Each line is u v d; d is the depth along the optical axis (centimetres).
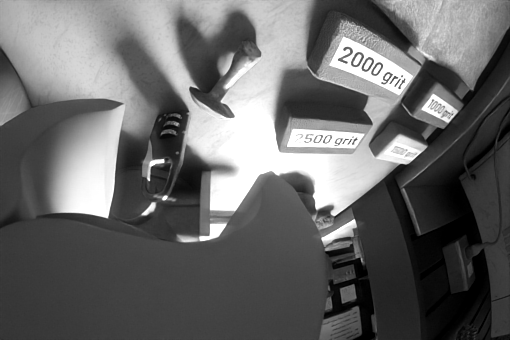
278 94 14.0
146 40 8.5
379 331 24.6
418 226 24.9
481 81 10.8
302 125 14.3
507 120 11.7
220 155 20.0
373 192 33.6
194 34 9.1
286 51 10.8
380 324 25.0
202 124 15.9
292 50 10.8
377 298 28.1
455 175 29.6
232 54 10.7
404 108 15.4
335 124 14.4
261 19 8.8
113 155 7.8
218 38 9.6
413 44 8.5
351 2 7.4
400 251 25.3
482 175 20.7
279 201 5.9
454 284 19.3
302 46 10.5
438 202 29.7
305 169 24.2
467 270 17.9
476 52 6.7
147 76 10.9
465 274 17.5
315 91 13.9
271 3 7.8
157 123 13.4
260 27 9.2
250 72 12.1
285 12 8.4
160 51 9.5
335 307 227.8
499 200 13.8
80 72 8.5
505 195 14.2
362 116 14.8
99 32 6.7
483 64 7.2
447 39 7.1
